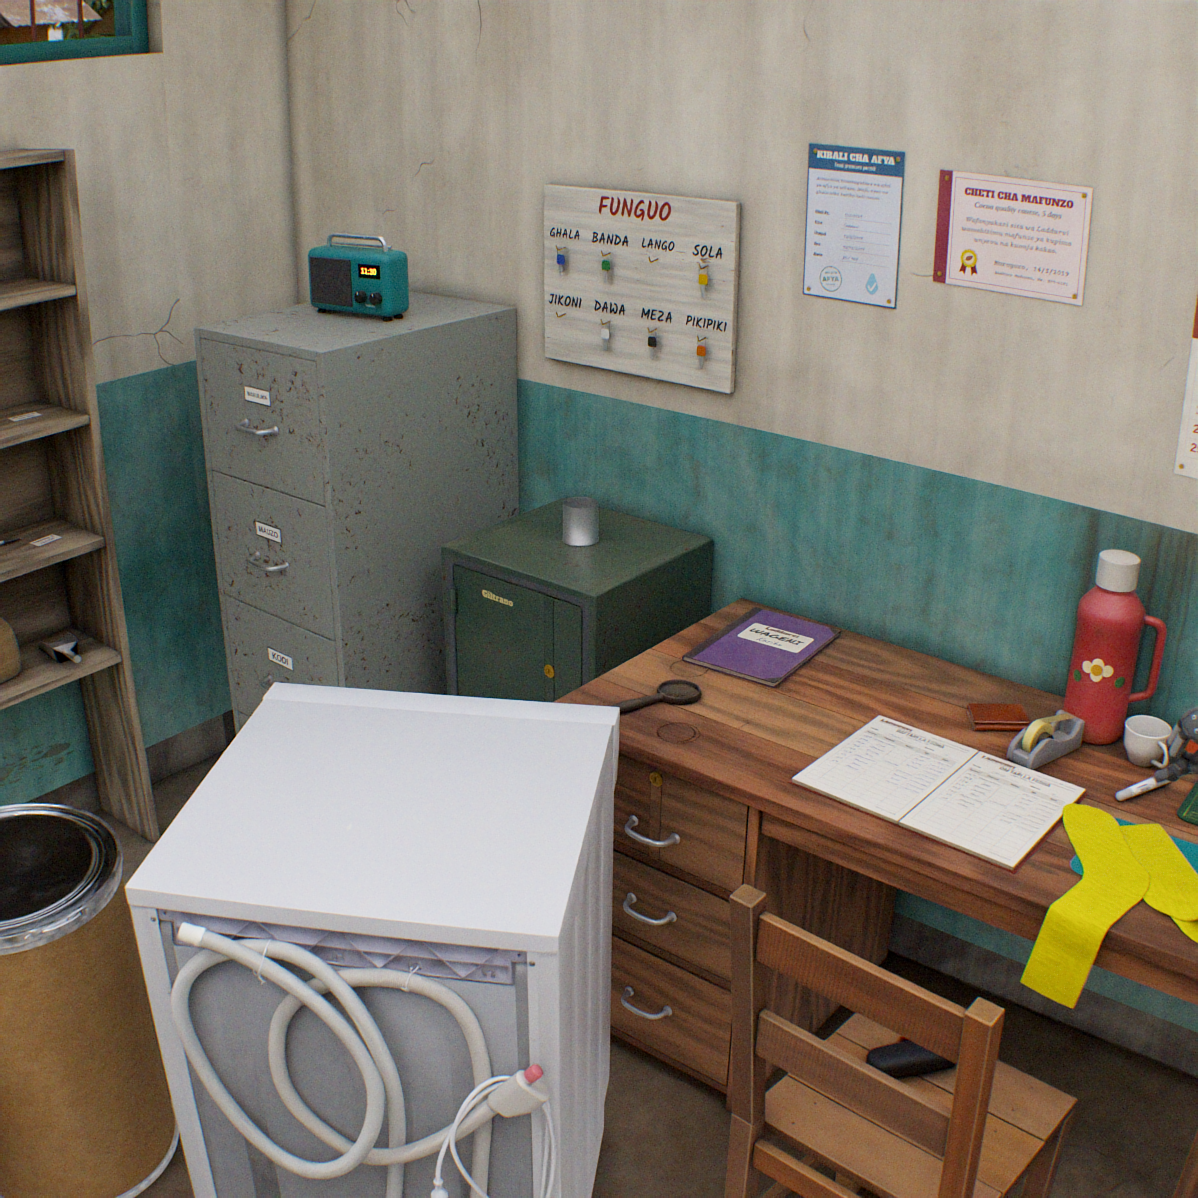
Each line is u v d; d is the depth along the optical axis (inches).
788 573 113.26
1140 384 88.45
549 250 118.14
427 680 127.50
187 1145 77.10
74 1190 87.53
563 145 114.46
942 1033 61.09
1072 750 91.73
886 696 99.95
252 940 69.07
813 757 91.65
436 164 124.82
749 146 102.72
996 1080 78.59
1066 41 83.90
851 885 105.95
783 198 102.30
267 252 139.09
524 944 66.76
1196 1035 99.89
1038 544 97.38
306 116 134.51
